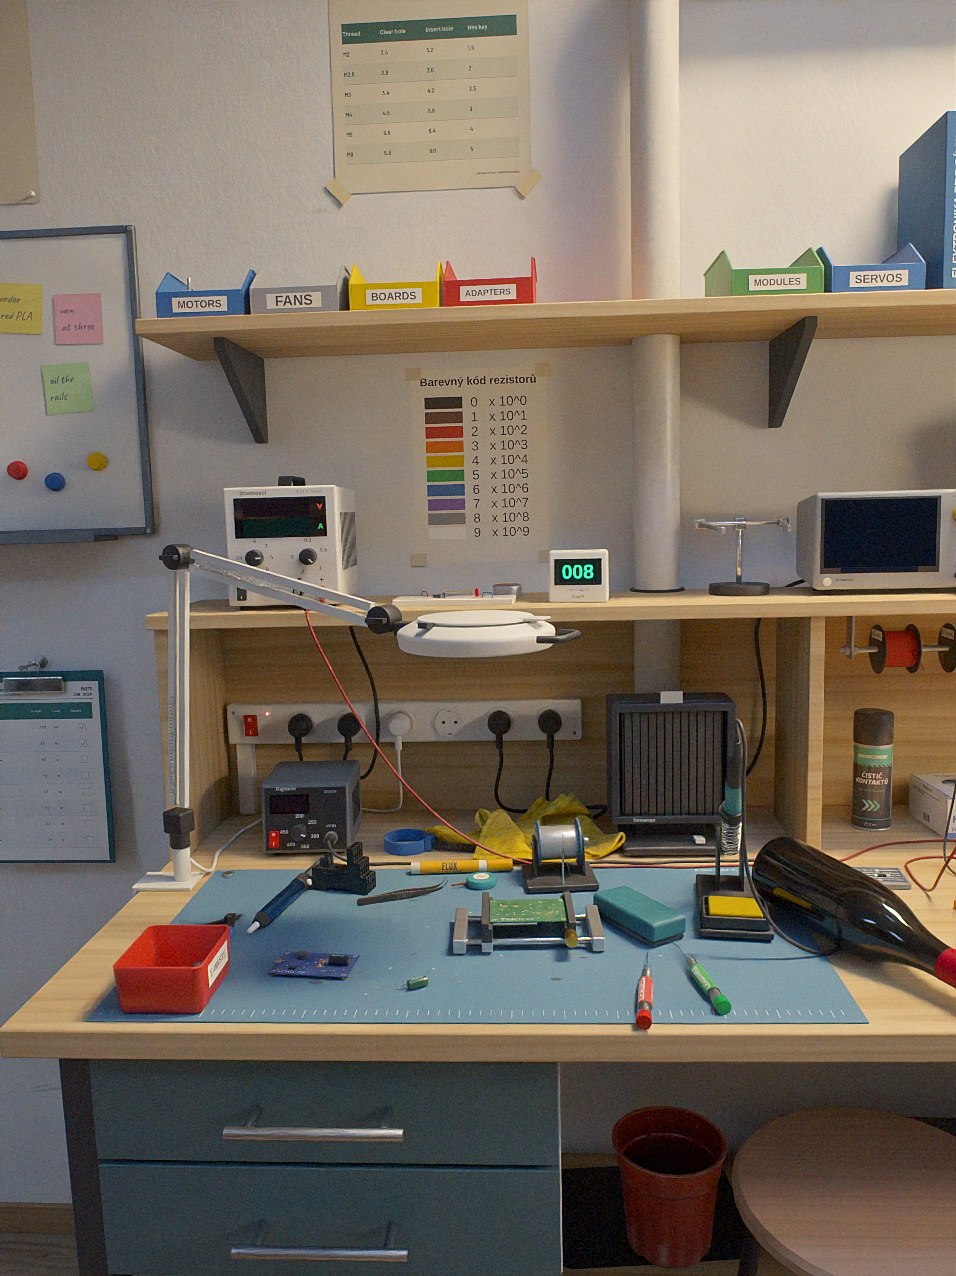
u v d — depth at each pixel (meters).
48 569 1.590
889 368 1.482
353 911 1.184
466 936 1.080
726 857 1.337
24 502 1.568
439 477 1.536
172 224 1.510
